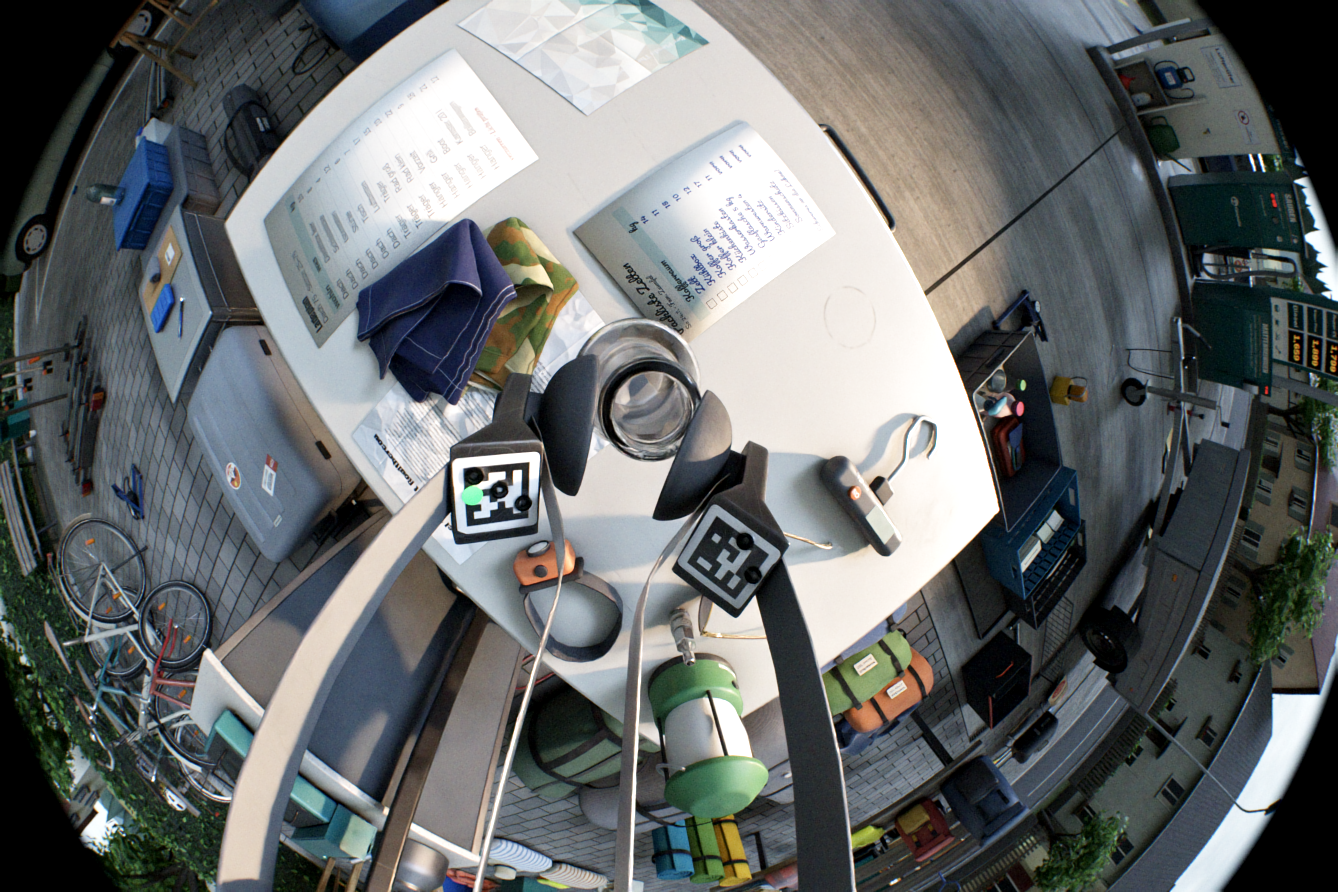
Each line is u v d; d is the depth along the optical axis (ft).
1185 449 3.528
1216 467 2.697
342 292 0.966
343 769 1.262
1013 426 3.865
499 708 2.741
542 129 0.932
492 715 2.617
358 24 0.603
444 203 0.951
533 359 1.090
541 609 1.343
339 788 1.169
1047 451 3.692
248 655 1.170
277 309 0.930
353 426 1.092
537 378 1.141
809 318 1.191
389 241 0.952
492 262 0.893
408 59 0.745
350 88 0.729
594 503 1.264
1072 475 3.563
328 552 2.188
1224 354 3.213
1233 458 2.270
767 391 1.237
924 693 4.062
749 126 0.993
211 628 3.055
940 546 1.509
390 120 0.816
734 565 0.277
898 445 1.347
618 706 1.511
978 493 1.470
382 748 1.596
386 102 0.789
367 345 1.035
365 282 0.974
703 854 4.133
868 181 1.115
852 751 4.985
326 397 1.051
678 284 1.111
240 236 0.799
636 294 1.105
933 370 1.289
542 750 3.428
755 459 0.335
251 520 2.410
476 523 0.255
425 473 1.166
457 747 2.097
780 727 3.688
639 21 0.831
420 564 3.089
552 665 1.415
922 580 1.545
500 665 3.143
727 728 1.145
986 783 3.380
